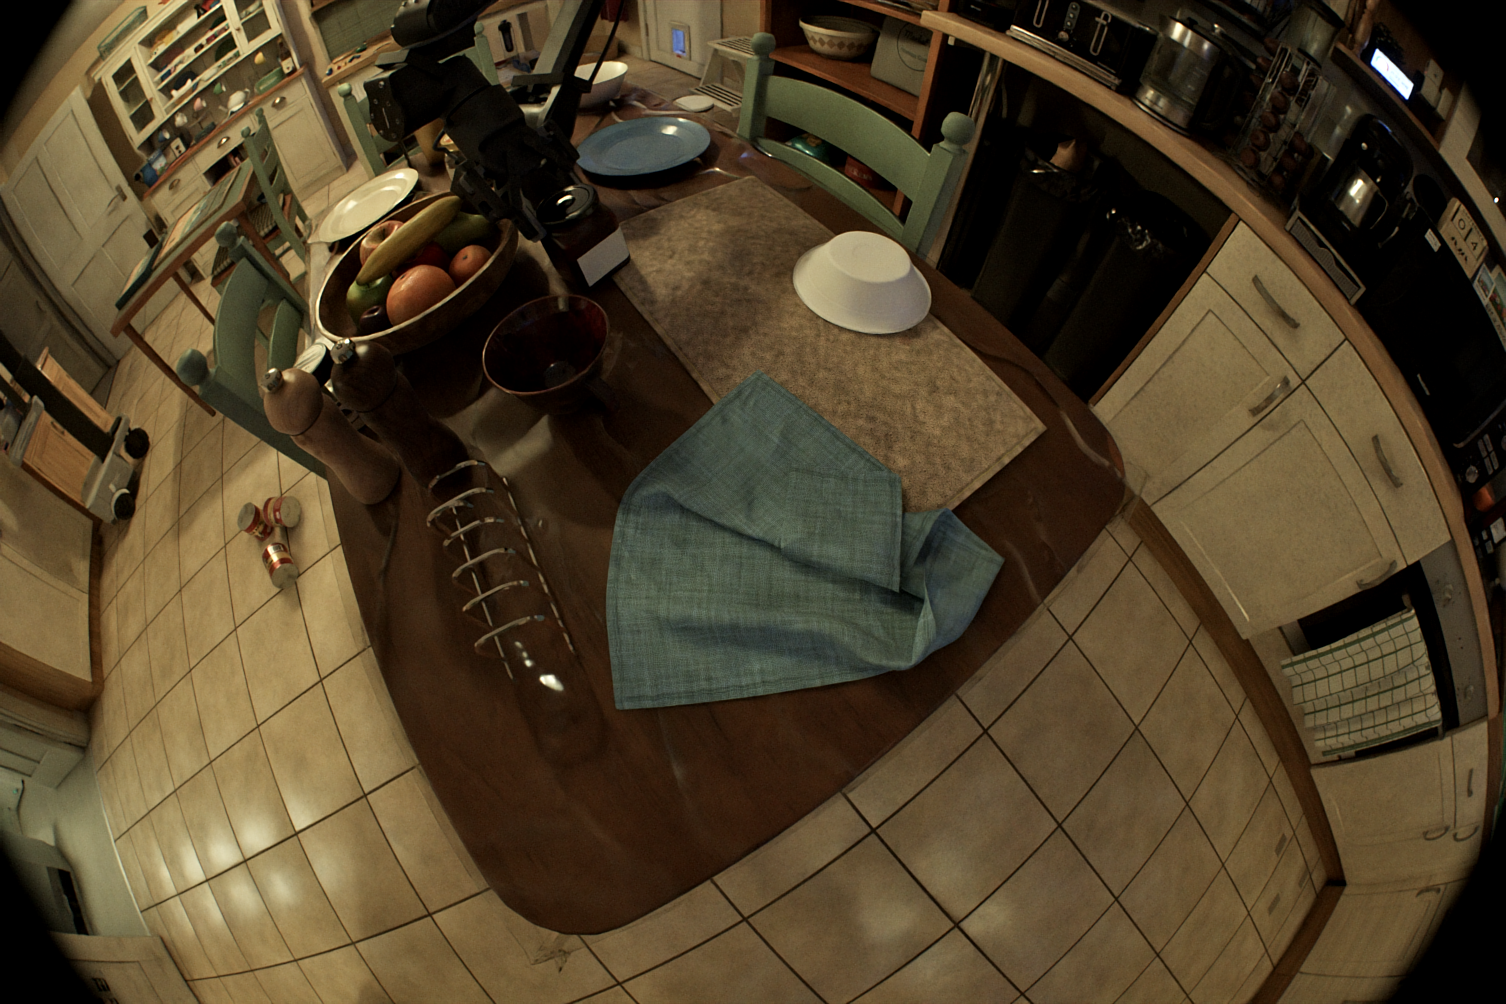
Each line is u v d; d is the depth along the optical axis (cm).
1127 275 92.5
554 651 35.1
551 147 45.7
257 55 120.7
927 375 46.2
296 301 64.6
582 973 72.4
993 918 77.5
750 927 79.9
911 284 47.6
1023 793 91.1
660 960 75.4
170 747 78.3
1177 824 81.5
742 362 46.4
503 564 38.0
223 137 137.1
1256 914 58.6
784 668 34.8
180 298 185.3
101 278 120.1
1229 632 97.1
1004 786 92.3
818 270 48.8
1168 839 80.0
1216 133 61.6
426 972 66.4
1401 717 34.5
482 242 54.3
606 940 77.0
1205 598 102.6
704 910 81.5
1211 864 73.1
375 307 44.1
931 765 95.5
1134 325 103.6
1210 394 77.8
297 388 27.7
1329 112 36.3
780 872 85.7
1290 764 78.6
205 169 140.9
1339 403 48.3
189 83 95.9
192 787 74.5
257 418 42.6
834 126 64.5
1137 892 74.5
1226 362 70.8
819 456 42.0
